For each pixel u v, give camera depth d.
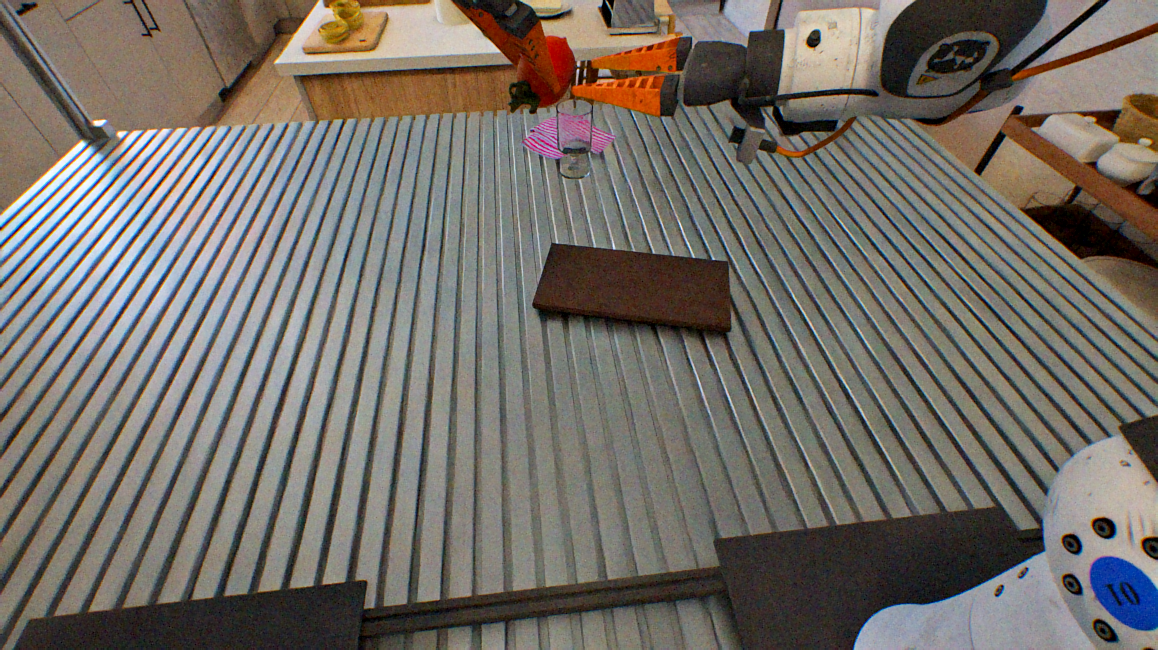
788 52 0.439
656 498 0.555
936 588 0.467
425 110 1.330
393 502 0.566
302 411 0.641
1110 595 0.162
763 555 0.488
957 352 0.689
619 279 0.765
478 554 0.528
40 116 1.816
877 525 0.507
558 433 0.623
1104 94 1.534
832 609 0.457
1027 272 0.795
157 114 2.411
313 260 0.828
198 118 2.818
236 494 0.561
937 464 0.579
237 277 0.802
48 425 0.631
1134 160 1.100
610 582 0.479
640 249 0.841
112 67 2.163
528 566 0.508
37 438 0.616
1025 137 1.280
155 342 0.712
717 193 0.950
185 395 0.656
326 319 0.741
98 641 0.444
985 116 2.029
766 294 0.784
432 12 1.432
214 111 2.973
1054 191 1.703
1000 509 0.551
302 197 0.951
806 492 0.558
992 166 1.918
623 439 0.603
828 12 0.429
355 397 0.657
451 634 0.469
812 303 0.753
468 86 1.298
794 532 0.503
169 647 0.441
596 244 0.850
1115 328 0.715
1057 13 1.731
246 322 0.736
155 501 0.557
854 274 0.795
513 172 1.026
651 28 1.292
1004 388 0.648
